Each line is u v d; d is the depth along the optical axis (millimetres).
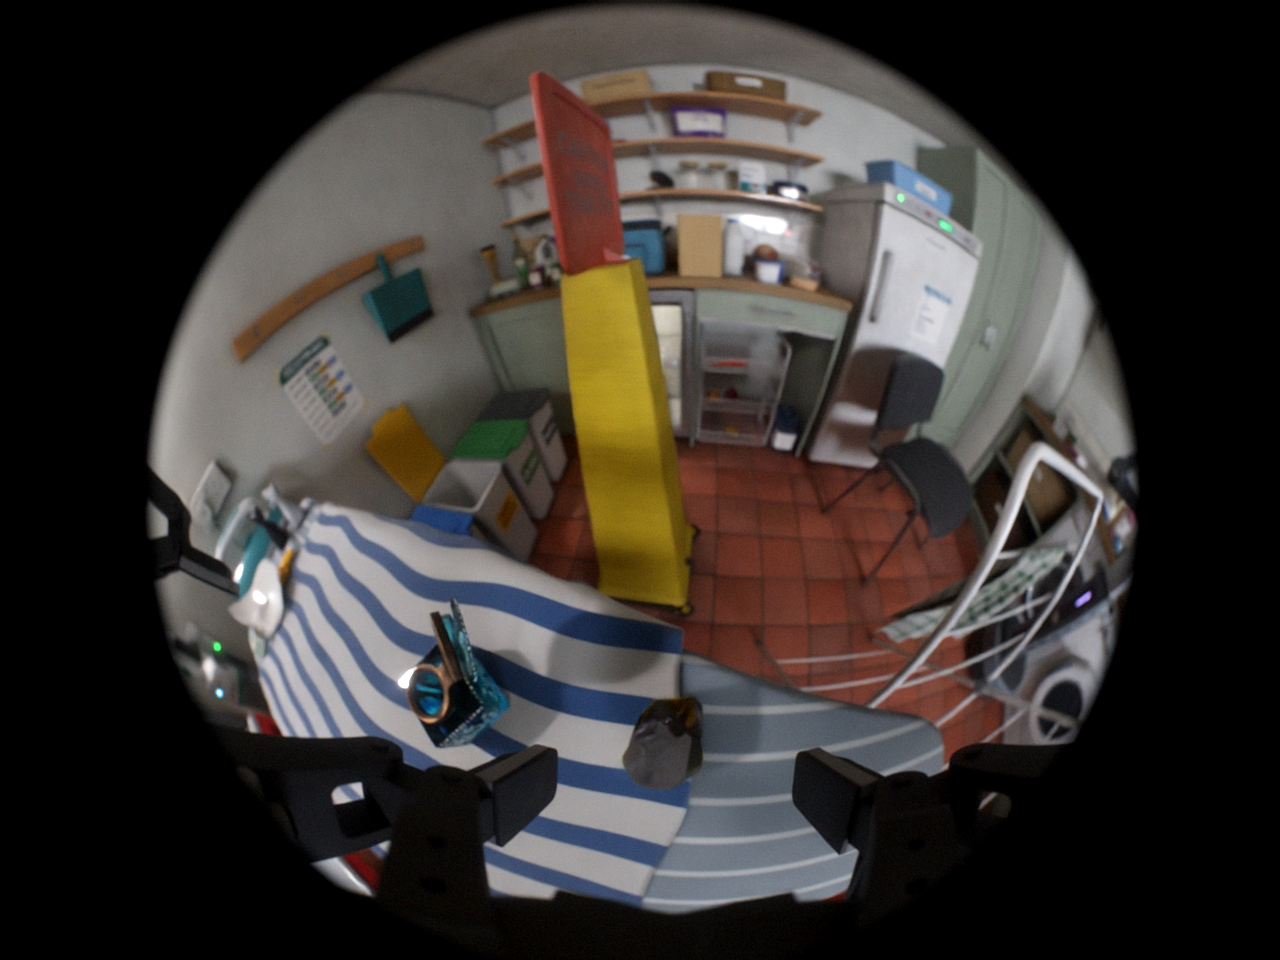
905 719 102
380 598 195
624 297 290
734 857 67
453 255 750
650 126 525
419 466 839
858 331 770
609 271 266
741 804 96
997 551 108
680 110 388
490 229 878
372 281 455
